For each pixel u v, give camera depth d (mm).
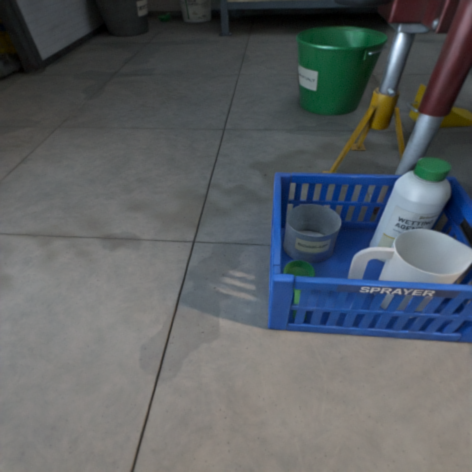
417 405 508
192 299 664
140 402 525
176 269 722
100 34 2284
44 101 1443
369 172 966
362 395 521
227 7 2039
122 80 1602
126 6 2078
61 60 1876
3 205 910
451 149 1043
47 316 646
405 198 582
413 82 1461
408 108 1270
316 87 1175
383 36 1143
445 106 641
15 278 719
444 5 571
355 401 515
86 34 2153
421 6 639
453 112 1103
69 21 1972
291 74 1588
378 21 2301
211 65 1723
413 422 491
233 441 482
